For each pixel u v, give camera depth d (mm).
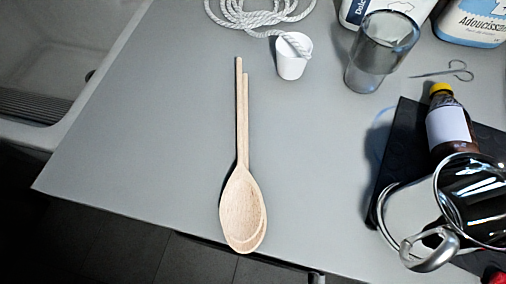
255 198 350
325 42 511
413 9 451
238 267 1131
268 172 389
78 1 753
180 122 432
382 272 326
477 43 483
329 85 462
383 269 328
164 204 370
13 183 1324
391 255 335
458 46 500
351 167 391
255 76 474
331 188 377
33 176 1339
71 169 397
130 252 1166
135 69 487
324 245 342
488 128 413
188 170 393
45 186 385
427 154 394
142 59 498
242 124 396
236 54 500
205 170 393
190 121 433
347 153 402
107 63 534
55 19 847
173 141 416
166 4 571
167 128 427
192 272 1125
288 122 429
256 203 347
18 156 1264
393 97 448
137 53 505
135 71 484
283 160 398
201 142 414
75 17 815
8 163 1375
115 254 1163
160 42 518
